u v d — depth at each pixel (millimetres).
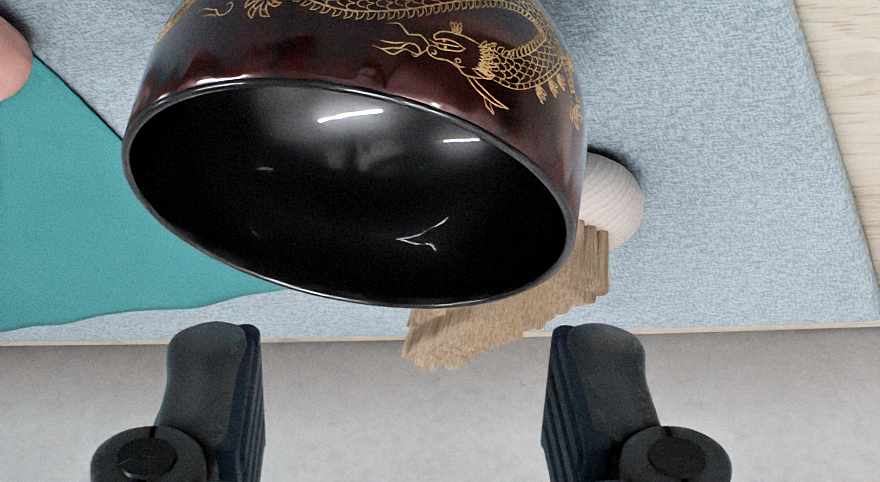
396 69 279
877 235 478
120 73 436
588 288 425
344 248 382
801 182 431
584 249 419
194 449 166
